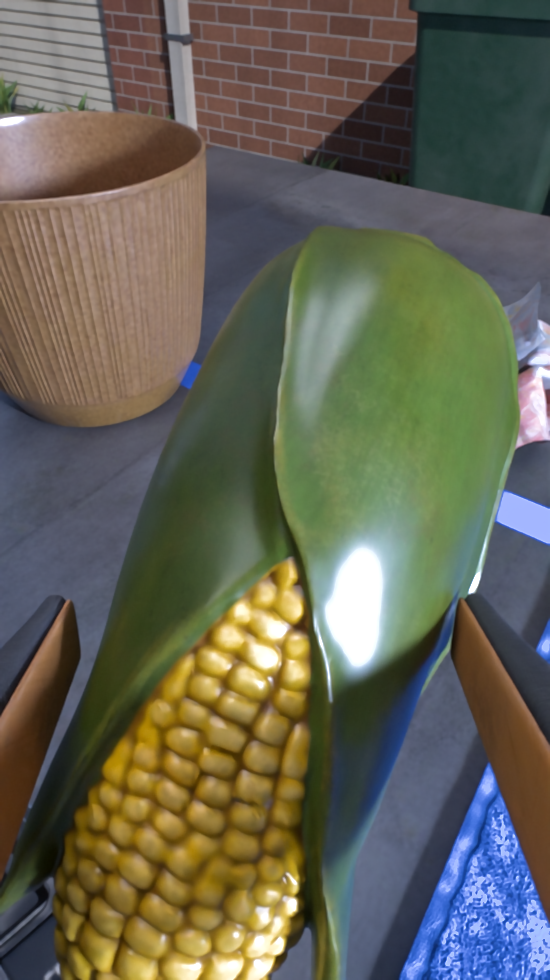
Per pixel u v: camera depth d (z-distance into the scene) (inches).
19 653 3.50
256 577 3.40
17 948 8.10
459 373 3.92
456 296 4.08
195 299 17.30
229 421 3.81
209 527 3.57
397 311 3.83
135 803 3.34
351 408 3.54
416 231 28.60
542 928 9.20
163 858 3.28
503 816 10.32
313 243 4.21
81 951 3.44
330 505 3.39
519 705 3.14
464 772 11.00
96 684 3.71
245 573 3.40
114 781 3.43
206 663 3.36
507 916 9.31
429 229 28.76
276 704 3.33
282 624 3.36
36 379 16.36
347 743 3.37
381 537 3.46
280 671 3.35
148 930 3.27
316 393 3.57
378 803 3.64
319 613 3.30
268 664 3.31
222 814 3.28
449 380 3.86
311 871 3.42
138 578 3.77
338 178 34.03
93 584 14.09
